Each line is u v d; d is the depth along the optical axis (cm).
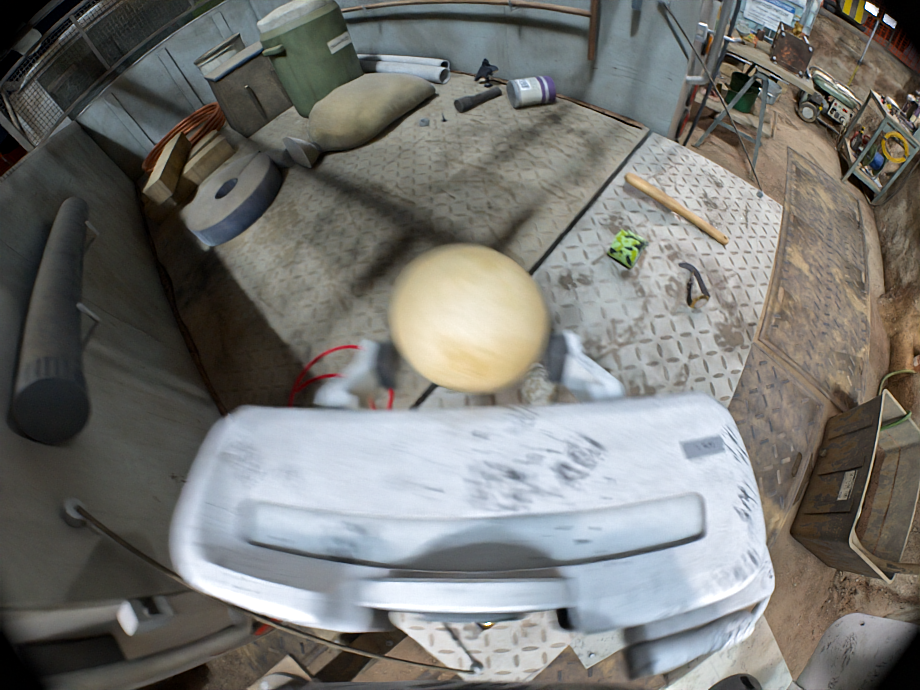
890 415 66.9
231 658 97.1
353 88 79.5
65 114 68.8
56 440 16.3
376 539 8.2
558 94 83.8
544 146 73.5
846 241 134.9
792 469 99.0
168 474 30.8
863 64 124.3
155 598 16.1
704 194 61.5
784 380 114.8
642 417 10.0
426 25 86.4
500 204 66.9
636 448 9.3
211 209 75.1
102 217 61.7
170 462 32.9
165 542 22.2
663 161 67.2
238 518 8.3
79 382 18.1
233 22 114.7
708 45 51.9
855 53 124.0
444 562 7.7
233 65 82.0
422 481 9.2
